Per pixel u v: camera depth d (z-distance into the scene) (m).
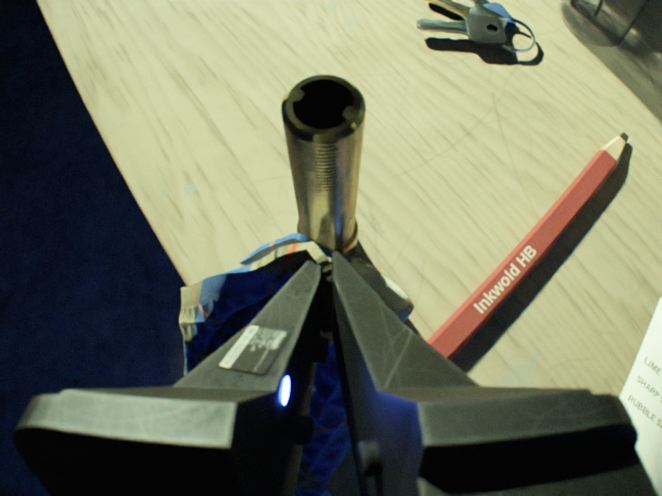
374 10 0.258
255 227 0.212
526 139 0.230
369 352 0.082
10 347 0.957
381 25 0.254
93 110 0.233
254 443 0.060
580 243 0.211
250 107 0.233
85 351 0.964
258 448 0.062
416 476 0.050
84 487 0.052
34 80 1.222
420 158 0.225
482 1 0.261
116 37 0.251
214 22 0.254
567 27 0.260
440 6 0.256
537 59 0.249
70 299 1.003
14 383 0.929
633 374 0.183
